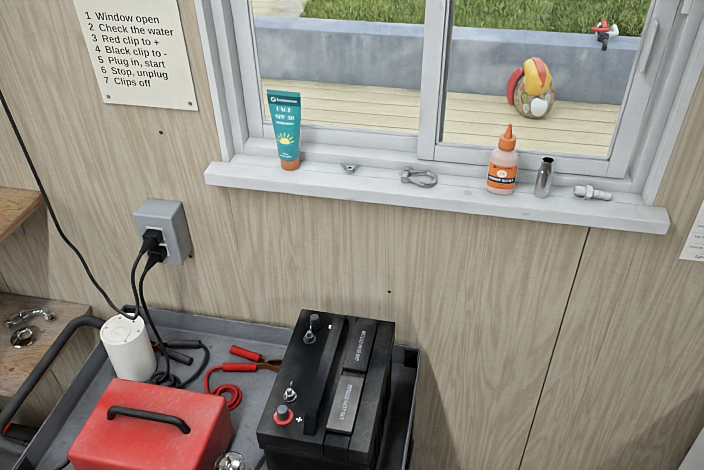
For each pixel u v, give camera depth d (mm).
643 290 1050
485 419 1370
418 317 1209
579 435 1335
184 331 1348
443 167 1013
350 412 938
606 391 1229
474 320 1182
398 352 1245
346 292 1208
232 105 1024
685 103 835
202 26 915
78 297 1404
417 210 1045
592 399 1253
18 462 1055
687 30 803
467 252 1079
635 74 861
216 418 1048
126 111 1043
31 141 1132
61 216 1244
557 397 1271
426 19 874
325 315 1106
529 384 1264
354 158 1039
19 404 1149
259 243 1174
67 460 1109
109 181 1154
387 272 1150
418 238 1083
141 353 1200
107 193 1175
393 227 1079
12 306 1411
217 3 917
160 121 1041
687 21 796
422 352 1272
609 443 1330
